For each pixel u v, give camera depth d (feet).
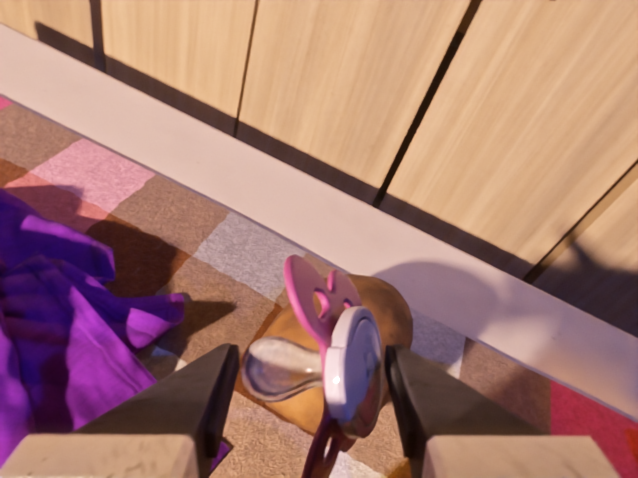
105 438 0.260
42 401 0.593
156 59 1.348
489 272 1.047
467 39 0.999
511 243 1.268
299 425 0.586
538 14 0.923
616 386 0.919
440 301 0.944
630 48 0.899
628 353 0.992
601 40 0.909
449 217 1.293
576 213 1.145
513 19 0.944
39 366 0.606
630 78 0.929
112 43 1.374
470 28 0.984
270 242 0.914
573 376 0.906
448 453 0.253
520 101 1.035
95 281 0.688
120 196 0.889
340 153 1.295
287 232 0.958
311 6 1.078
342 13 1.061
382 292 0.716
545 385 0.860
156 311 0.741
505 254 1.297
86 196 0.866
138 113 1.089
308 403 0.569
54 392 0.602
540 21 0.929
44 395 0.596
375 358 0.387
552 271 1.267
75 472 0.239
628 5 0.860
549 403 0.835
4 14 1.457
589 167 1.066
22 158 0.886
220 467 0.617
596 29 0.901
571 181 1.101
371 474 0.665
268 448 0.650
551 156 1.083
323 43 1.121
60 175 0.884
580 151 1.052
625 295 1.226
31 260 0.703
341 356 0.327
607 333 1.017
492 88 1.041
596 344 0.984
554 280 1.282
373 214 1.073
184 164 1.013
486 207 1.230
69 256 0.732
